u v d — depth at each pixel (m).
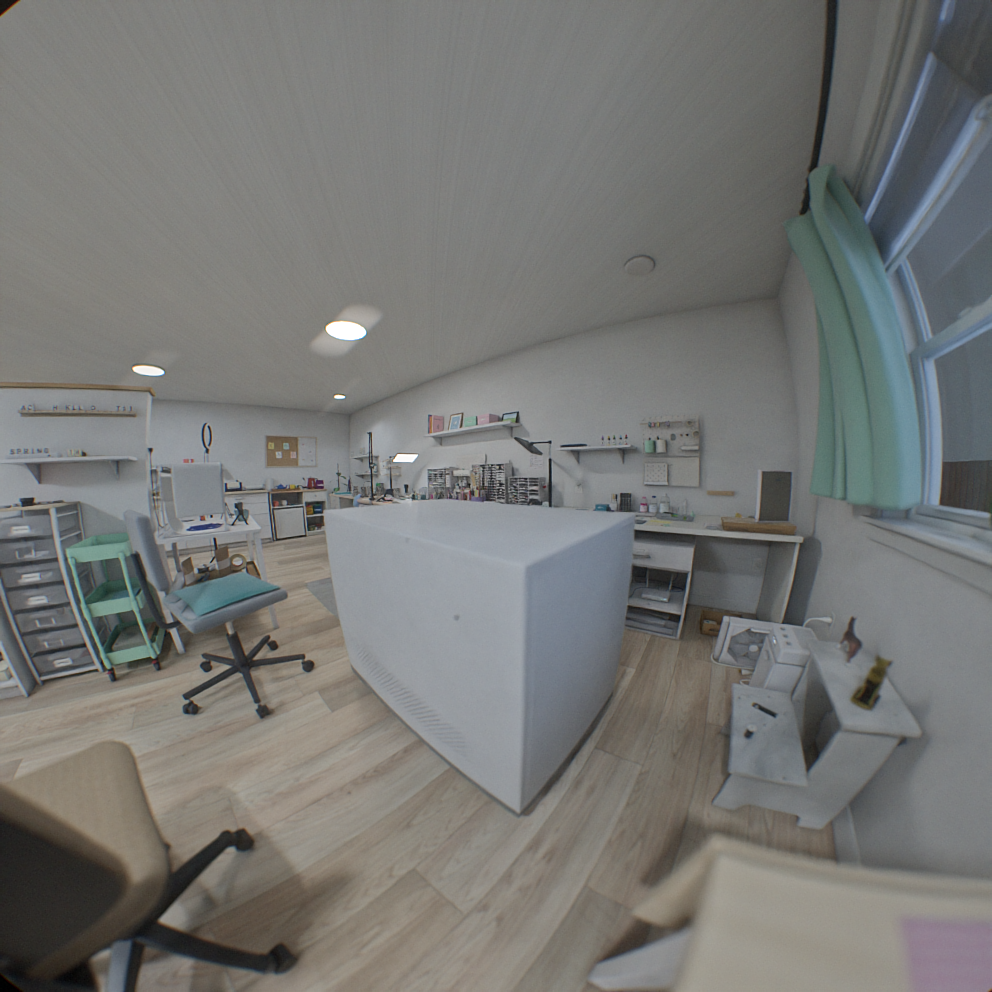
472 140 0.558
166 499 1.090
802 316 0.975
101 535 0.856
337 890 0.247
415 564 0.583
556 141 0.559
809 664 0.567
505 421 2.513
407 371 3.045
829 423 0.702
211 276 0.969
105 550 0.716
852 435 0.527
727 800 0.431
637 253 1.152
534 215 0.949
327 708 0.900
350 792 0.546
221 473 1.253
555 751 0.565
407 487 3.699
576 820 0.492
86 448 0.794
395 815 0.495
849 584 0.682
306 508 4.235
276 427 3.992
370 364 2.734
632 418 2.014
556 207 0.893
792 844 0.252
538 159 0.644
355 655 0.992
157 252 0.652
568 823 0.485
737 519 1.279
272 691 0.926
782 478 1.113
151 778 0.337
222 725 0.662
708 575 1.750
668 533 1.717
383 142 0.523
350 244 1.040
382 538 0.675
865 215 0.317
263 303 1.364
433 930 0.193
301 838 0.359
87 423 0.782
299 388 3.217
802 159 0.372
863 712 0.295
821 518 1.001
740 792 0.416
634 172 0.656
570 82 0.330
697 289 1.378
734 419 1.579
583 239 1.094
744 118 0.316
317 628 1.533
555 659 0.497
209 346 1.700
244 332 1.649
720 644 1.155
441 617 0.542
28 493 0.539
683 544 1.425
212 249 0.791
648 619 1.603
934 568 0.309
